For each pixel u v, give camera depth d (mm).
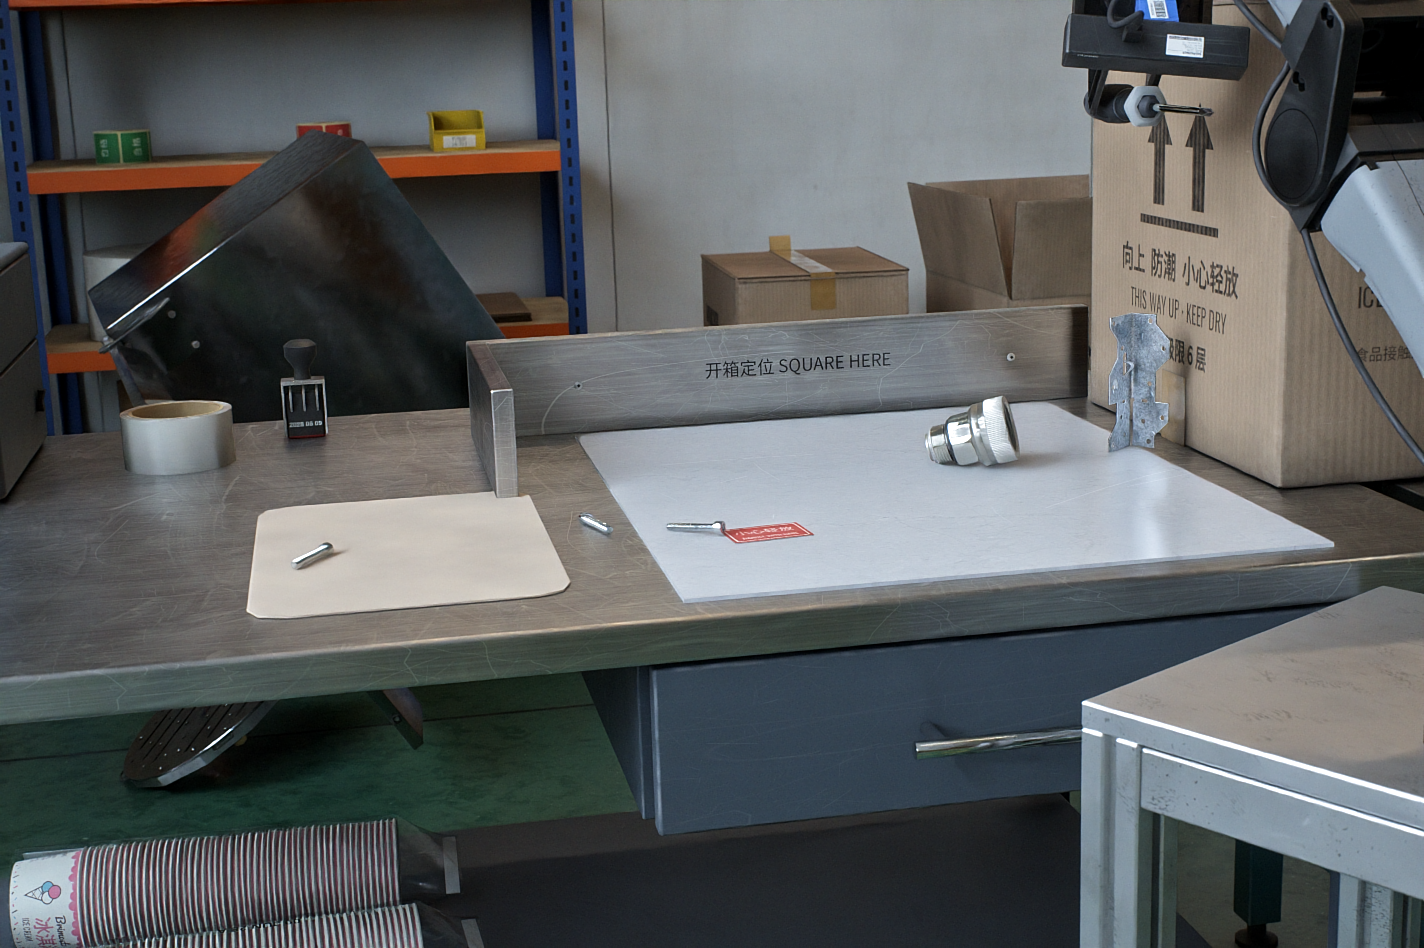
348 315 3090
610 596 1294
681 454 1707
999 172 4600
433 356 3149
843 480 1589
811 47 4453
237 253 3013
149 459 1705
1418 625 1229
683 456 1698
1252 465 1563
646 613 1253
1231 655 1183
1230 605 1315
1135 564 1329
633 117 4407
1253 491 1521
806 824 1963
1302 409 1510
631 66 4383
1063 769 1320
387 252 3091
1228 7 1545
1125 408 1669
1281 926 2251
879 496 1531
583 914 1778
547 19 4294
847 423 1816
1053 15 4547
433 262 3120
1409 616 1248
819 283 3754
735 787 1276
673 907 1787
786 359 1852
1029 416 1821
